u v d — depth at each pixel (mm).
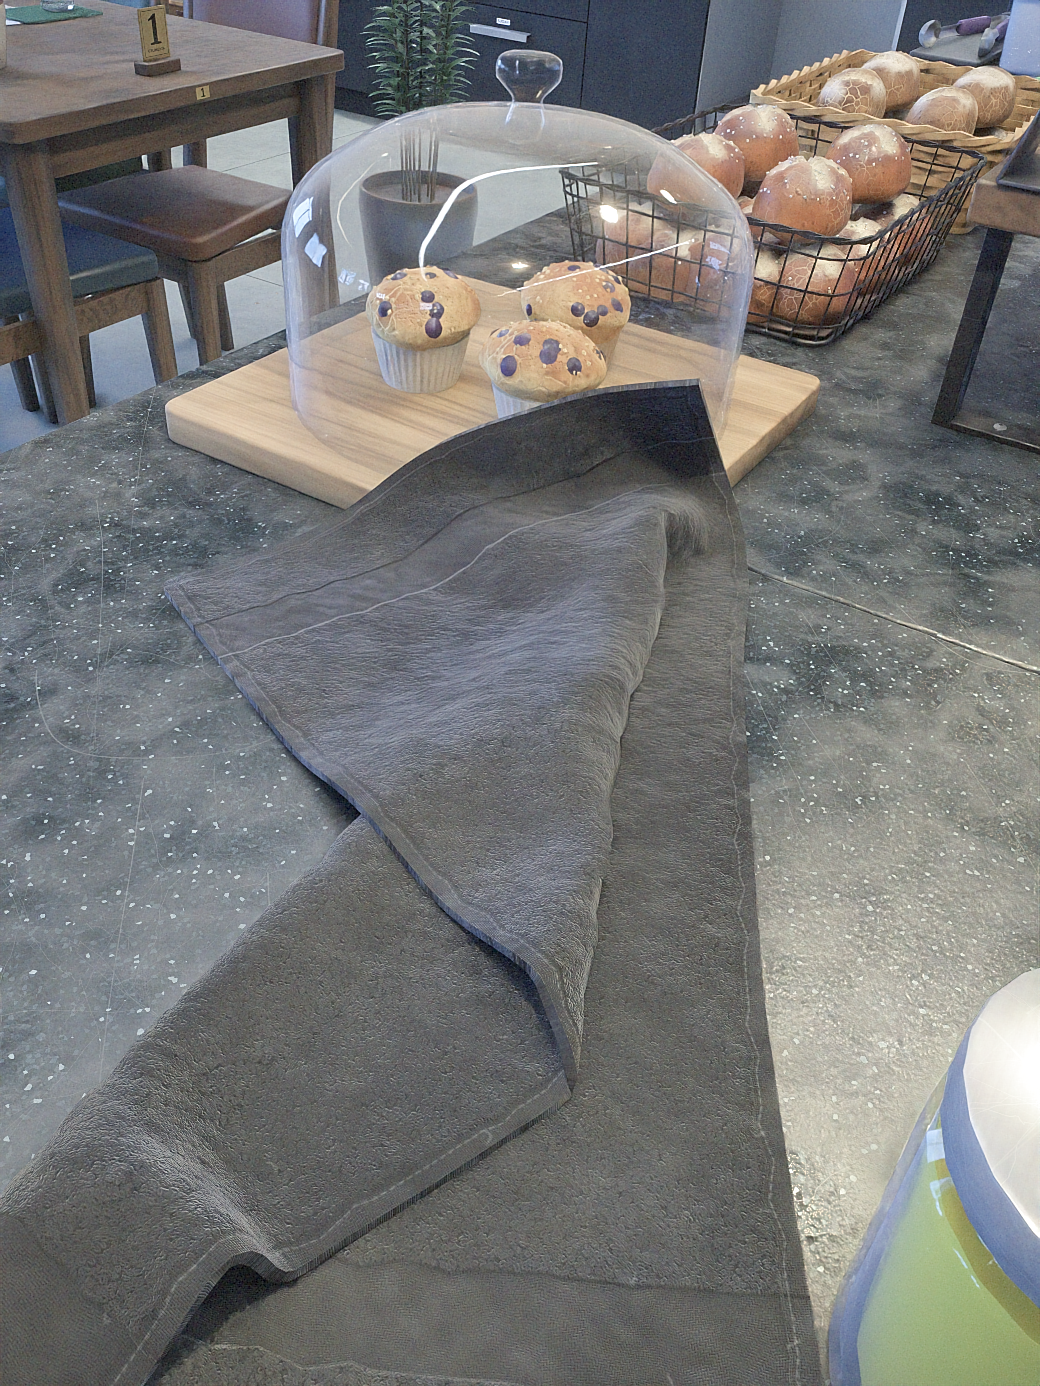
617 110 4241
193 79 2014
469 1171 339
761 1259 324
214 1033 359
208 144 4425
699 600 575
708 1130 353
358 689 506
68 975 389
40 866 425
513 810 437
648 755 484
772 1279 320
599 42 4154
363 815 434
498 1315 308
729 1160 346
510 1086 357
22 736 478
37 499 622
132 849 434
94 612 547
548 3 4181
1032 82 1225
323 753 469
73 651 523
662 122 4176
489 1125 346
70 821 443
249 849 437
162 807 451
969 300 708
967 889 442
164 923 408
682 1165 344
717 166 869
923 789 484
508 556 570
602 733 463
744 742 494
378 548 589
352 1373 295
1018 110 1242
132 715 492
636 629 526
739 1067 371
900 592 600
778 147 958
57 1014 377
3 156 1833
